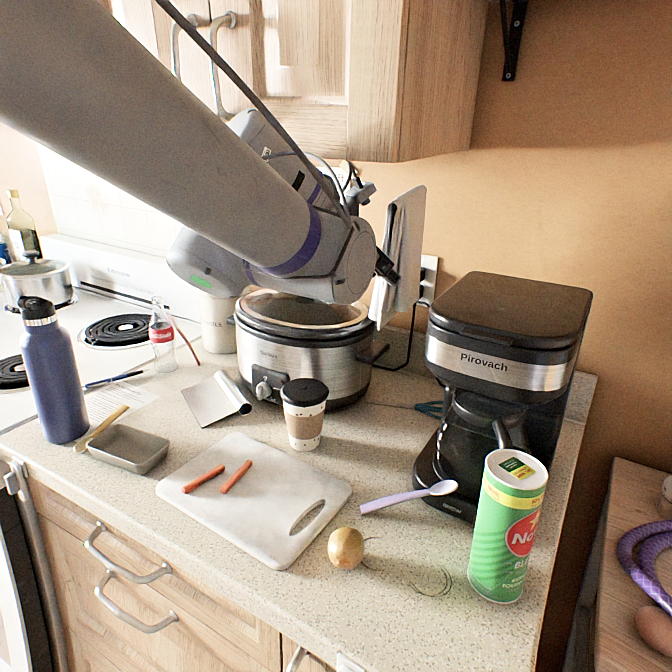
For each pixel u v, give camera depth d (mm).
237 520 702
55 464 821
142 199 353
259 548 659
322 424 929
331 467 819
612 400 927
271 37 678
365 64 619
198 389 1024
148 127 298
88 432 900
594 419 957
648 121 762
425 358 683
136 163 310
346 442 881
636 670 607
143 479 790
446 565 649
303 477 784
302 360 901
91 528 886
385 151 644
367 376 984
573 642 1107
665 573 721
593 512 1024
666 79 740
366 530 699
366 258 551
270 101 709
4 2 227
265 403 993
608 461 971
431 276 1023
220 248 570
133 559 833
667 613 620
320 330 884
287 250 466
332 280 510
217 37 717
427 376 1094
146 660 959
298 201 461
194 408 968
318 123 680
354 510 734
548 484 794
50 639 1136
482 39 829
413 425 932
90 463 824
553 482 799
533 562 658
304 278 511
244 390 1038
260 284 579
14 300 1394
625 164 793
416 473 755
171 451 853
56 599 1090
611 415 938
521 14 794
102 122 278
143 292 1438
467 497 709
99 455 815
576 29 771
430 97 699
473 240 958
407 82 627
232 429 912
